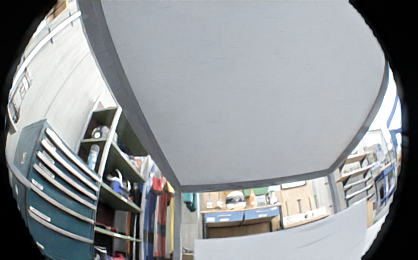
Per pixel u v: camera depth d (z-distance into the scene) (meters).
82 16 0.268
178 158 0.927
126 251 1.834
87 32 0.316
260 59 0.474
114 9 0.317
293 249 0.199
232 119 0.691
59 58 1.066
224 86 0.561
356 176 2.416
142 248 1.724
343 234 0.185
